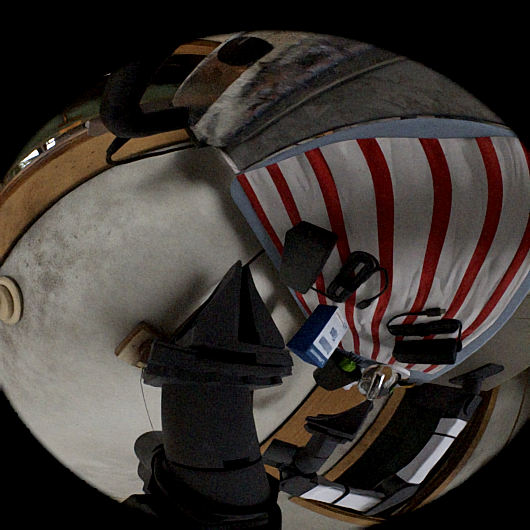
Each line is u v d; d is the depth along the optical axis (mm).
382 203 101
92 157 77
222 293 90
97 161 88
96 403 124
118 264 180
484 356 130
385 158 69
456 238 76
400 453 809
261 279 387
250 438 54
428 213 81
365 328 253
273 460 156
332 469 468
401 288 151
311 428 209
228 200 289
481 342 99
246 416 65
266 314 106
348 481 815
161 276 234
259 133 105
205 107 54
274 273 413
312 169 109
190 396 60
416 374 263
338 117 63
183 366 53
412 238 106
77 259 128
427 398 906
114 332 181
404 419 1617
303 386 672
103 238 154
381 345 263
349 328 285
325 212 141
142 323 206
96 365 149
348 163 89
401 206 92
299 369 600
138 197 175
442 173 50
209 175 246
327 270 204
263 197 165
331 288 220
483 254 63
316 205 140
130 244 188
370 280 172
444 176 51
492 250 53
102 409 129
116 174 132
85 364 132
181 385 64
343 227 142
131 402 184
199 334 64
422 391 1036
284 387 553
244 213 206
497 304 66
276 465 146
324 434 177
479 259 68
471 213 54
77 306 134
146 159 156
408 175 69
